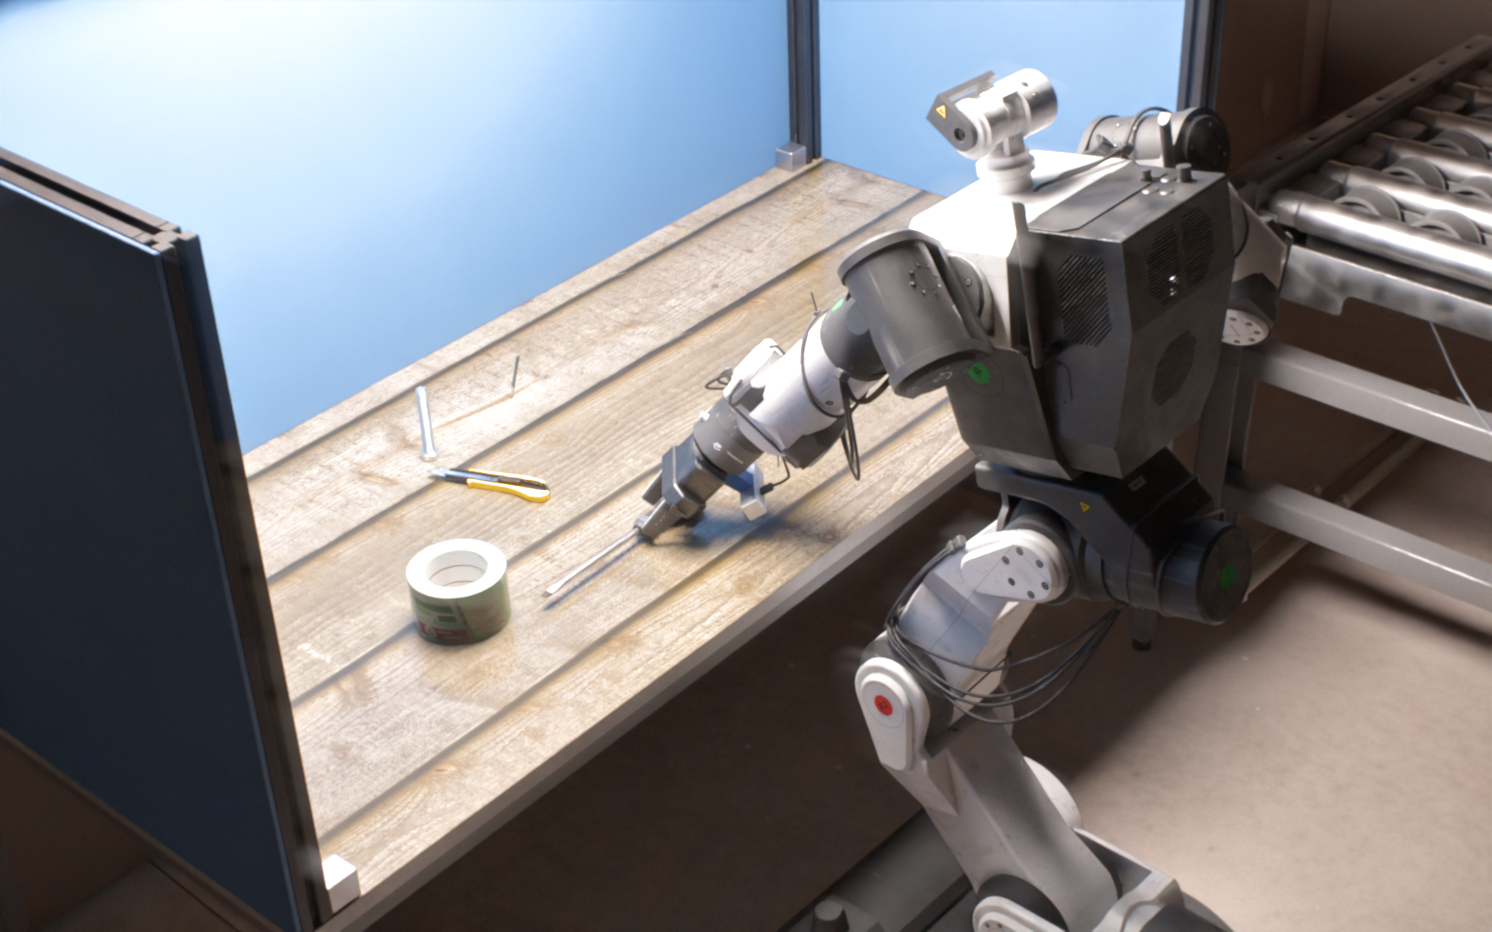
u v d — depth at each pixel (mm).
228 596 1898
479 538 2723
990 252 2150
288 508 2796
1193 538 2273
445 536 2729
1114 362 2139
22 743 2426
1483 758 3361
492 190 3113
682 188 3454
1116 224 2112
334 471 2868
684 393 3009
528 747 2375
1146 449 2250
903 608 2644
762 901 3148
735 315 3196
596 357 3104
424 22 2899
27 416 2006
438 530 2741
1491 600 3371
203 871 2219
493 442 2917
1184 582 2265
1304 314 4576
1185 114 2319
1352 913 3088
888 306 2090
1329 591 3742
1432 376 4342
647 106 3318
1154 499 2304
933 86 3421
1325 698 3497
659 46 3292
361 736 2401
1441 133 3561
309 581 2656
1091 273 2110
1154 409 2223
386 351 3056
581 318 3204
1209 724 3452
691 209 3491
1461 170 3420
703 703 3539
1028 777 2726
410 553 2700
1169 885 2687
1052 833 2715
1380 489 4004
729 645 2588
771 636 3686
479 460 2879
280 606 2614
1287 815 3266
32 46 2445
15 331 1941
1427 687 3512
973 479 3699
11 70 2434
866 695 2654
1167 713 3478
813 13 3503
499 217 3144
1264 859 3187
